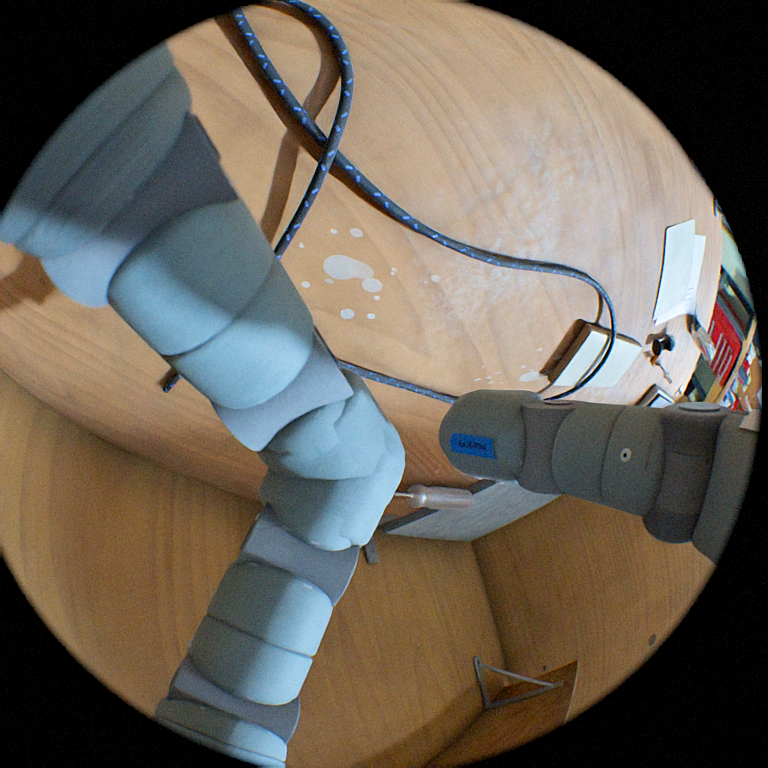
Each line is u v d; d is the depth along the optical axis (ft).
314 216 0.350
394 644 0.927
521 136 0.283
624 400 0.998
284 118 0.245
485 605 1.773
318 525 0.178
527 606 1.656
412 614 1.136
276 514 0.185
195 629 0.473
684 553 0.937
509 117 0.260
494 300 0.502
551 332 0.590
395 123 0.270
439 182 0.338
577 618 1.340
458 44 0.168
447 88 0.231
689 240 0.401
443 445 0.292
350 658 0.741
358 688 0.651
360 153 0.297
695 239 0.396
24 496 0.283
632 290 0.534
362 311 0.474
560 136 0.273
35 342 0.326
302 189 0.320
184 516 0.664
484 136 0.287
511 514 1.681
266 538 0.170
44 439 0.402
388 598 1.094
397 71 0.211
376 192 0.321
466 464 0.276
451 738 0.583
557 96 0.213
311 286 0.425
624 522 1.504
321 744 0.356
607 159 0.288
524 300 0.513
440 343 0.555
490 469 0.256
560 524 1.843
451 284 0.465
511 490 1.241
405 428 0.736
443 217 0.378
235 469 0.736
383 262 0.418
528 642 1.461
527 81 0.204
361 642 0.827
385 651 0.868
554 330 0.587
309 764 0.239
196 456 0.668
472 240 0.411
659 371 0.923
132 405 0.508
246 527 0.810
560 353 0.651
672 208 0.337
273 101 0.223
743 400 3.807
